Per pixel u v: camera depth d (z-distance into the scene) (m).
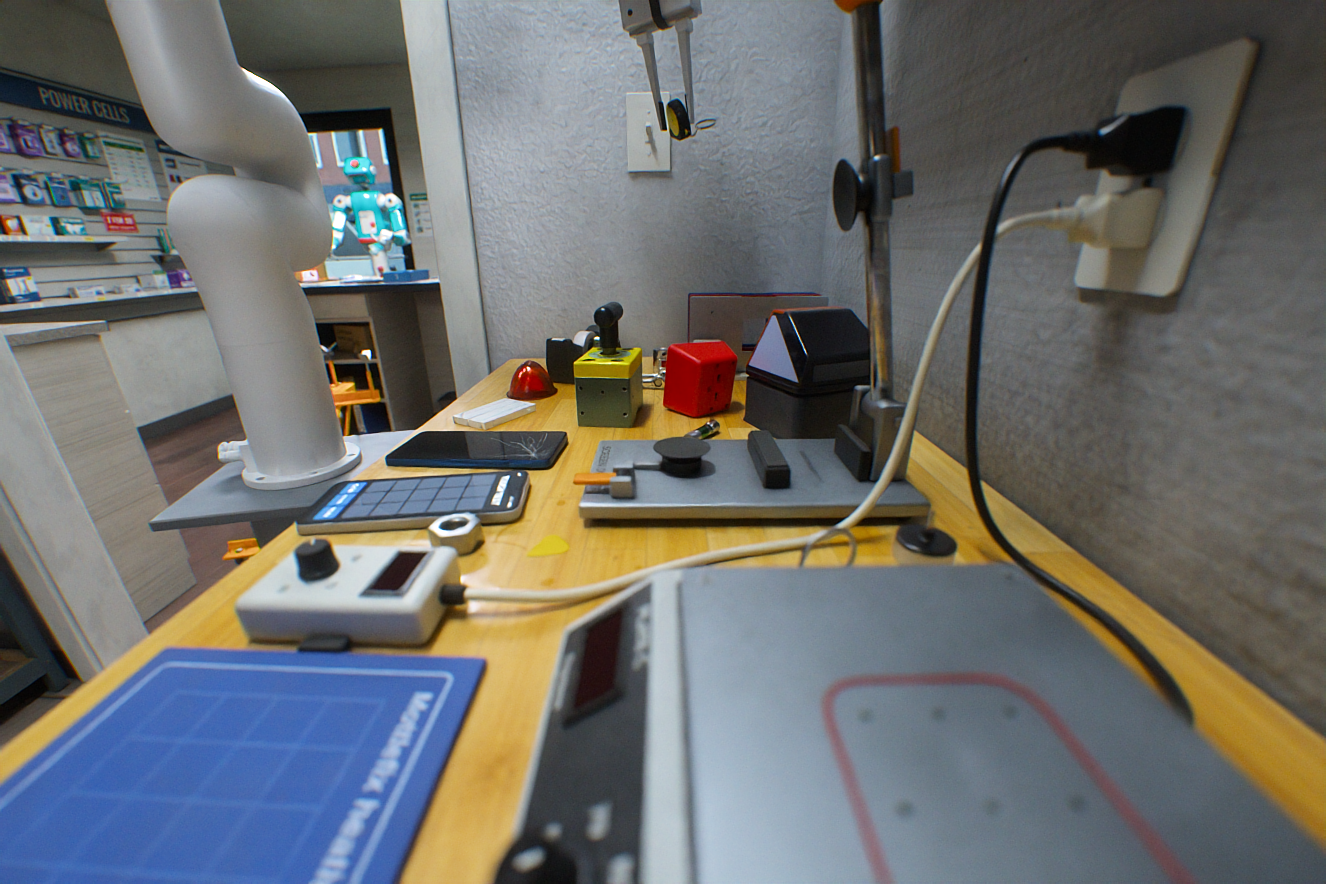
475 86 0.773
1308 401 0.199
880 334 0.359
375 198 2.922
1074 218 0.268
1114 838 0.099
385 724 0.202
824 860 0.098
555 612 0.275
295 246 0.515
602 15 0.735
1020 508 0.379
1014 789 0.110
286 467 0.541
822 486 0.373
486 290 0.892
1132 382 0.283
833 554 0.322
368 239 3.011
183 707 0.208
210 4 0.420
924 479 0.422
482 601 0.283
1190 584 0.248
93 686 0.223
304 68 3.693
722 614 0.170
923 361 0.301
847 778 0.114
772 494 0.362
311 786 0.177
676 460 0.390
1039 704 0.131
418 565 0.271
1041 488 0.357
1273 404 0.212
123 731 0.196
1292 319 0.204
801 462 0.415
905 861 0.098
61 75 2.544
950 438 0.478
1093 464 0.311
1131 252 0.276
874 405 0.379
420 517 0.355
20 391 1.099
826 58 0.749
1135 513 0.281
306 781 0.178
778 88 0.766
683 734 0.136
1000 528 0.346
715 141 0.797
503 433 0.515
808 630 0.161
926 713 0.130
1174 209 0.250
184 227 0.440
